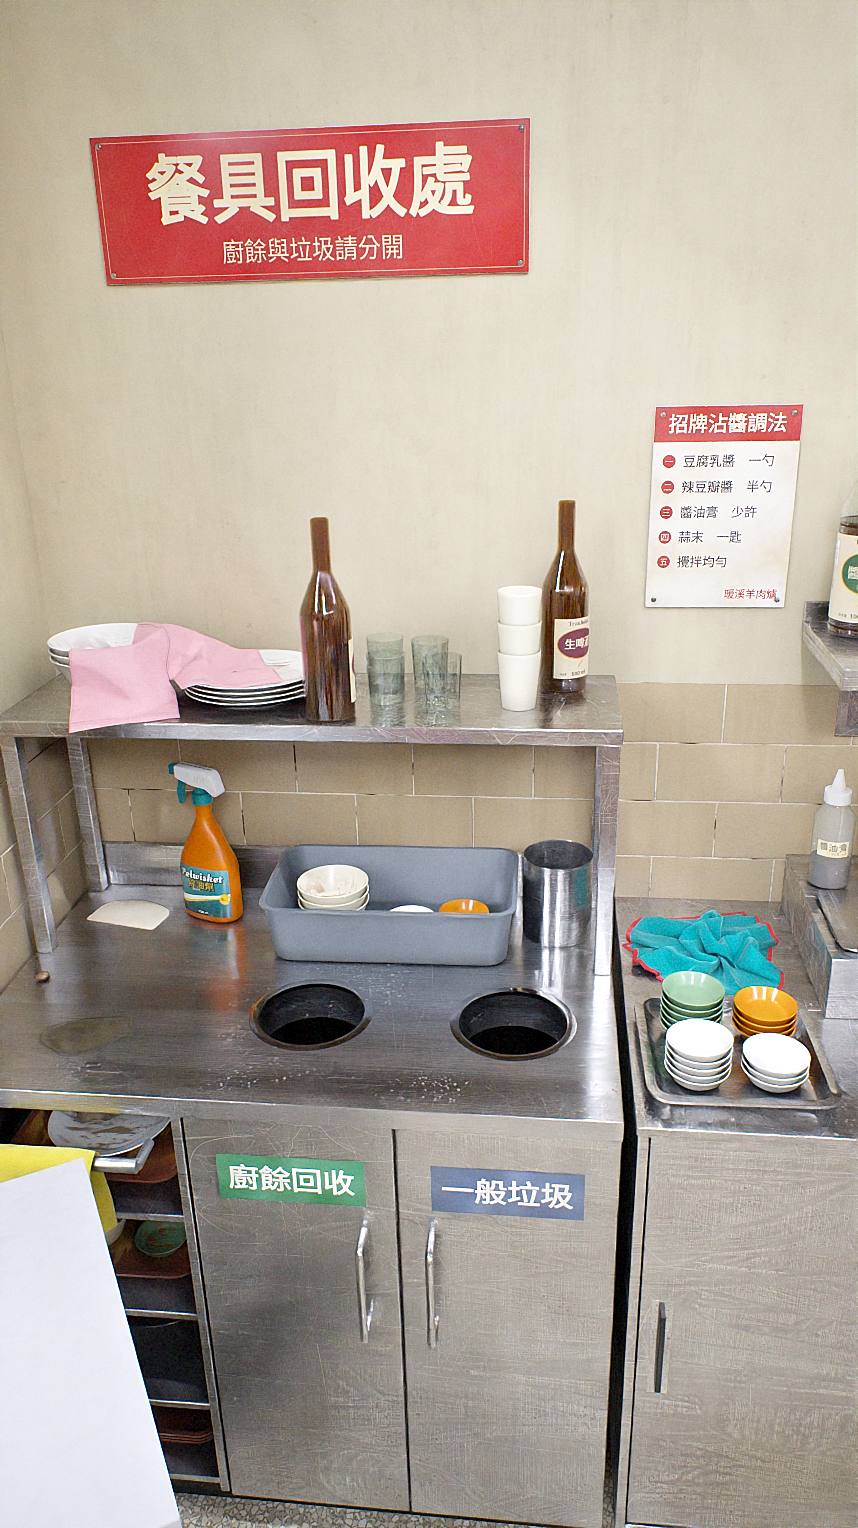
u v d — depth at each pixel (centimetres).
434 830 188.2
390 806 187.4
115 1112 142.7
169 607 178.4
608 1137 135.6
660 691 174.7
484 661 176.0
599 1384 153.0
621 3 141.4
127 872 196.1
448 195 151.2
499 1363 153.6
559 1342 150.9
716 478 161.2
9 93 153.0
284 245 155.8
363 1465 164.4
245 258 157.0
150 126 152.6
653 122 145.9
